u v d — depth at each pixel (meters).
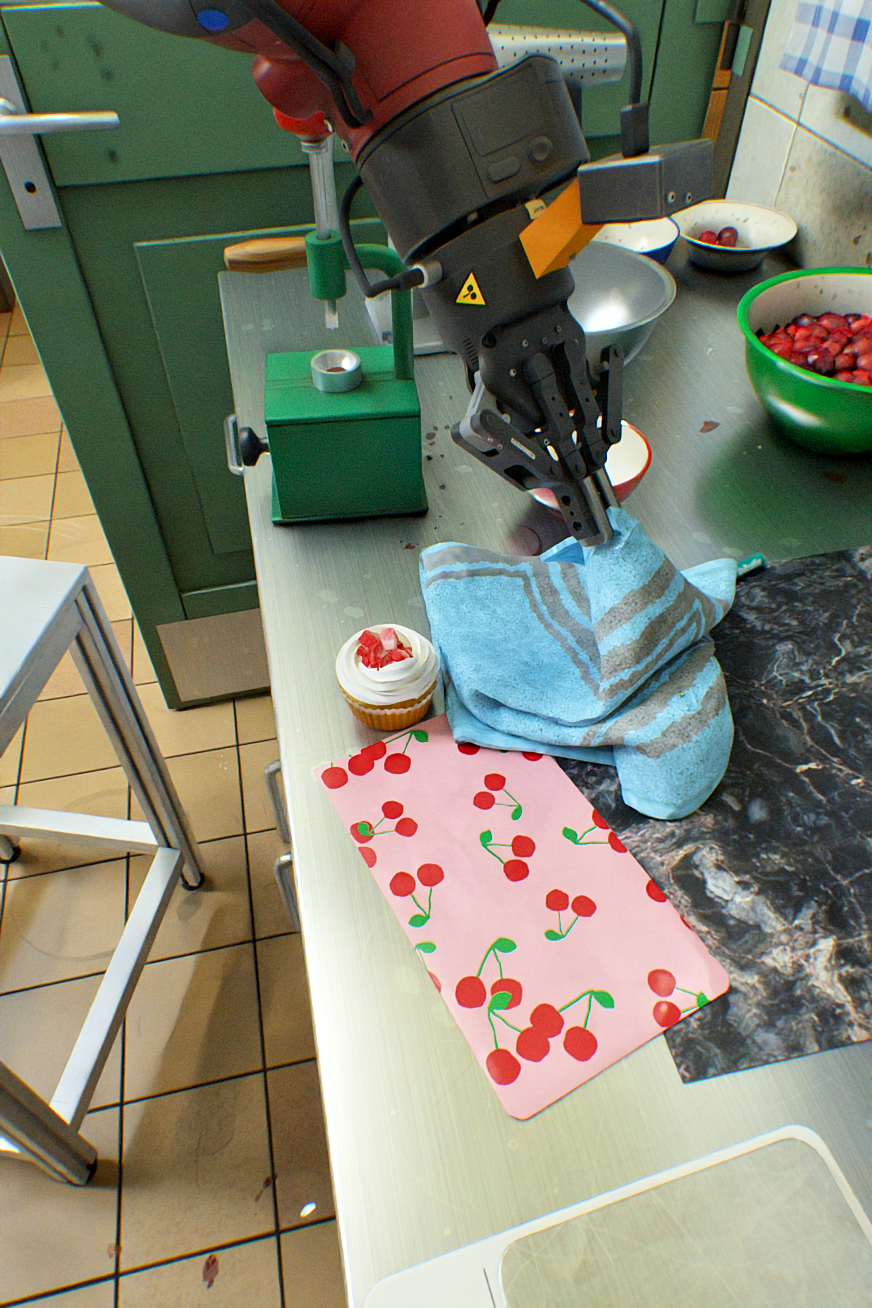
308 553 0.687
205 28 0.339
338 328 0.940
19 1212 1.149
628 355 0.798
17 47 0.933
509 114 0.412
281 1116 1.219
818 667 0.595
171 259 1.119
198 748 1.657
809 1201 0.366
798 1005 0.441
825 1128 0.404
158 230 1.097
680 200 0.367
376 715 0.549
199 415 1.281
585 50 0.786
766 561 0.673
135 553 1.424
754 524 0.704
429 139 0.409
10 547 2.070
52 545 2.073
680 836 0.507
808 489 0.734
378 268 0.611
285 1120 1.216
